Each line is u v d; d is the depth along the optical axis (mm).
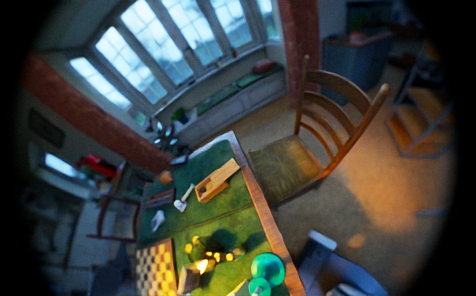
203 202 451
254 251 284
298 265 493
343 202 678
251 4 987
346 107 1083
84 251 974
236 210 387
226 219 382
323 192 799
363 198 605
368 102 215
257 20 1151
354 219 571
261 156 772
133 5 677
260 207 358
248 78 1523
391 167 563
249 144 1462
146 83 1429
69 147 792
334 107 368
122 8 631
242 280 242
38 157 706
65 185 1188
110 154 1111
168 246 389
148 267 346
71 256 723
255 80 1424
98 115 675
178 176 634
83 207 1390
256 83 1445
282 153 717
